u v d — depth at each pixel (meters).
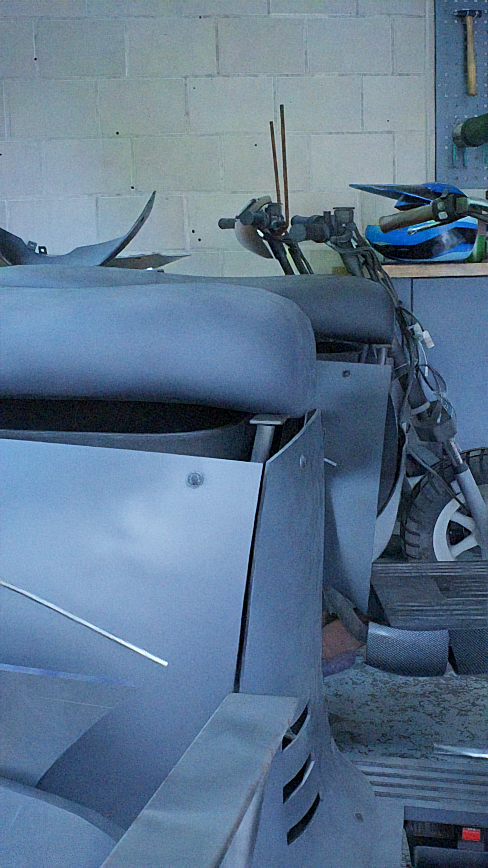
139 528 0.781
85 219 3.423
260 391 0.833
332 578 1.527
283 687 0.846
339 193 3.488
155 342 0.803
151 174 3.417
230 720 0.345
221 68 3.376
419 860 1.024
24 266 1.559
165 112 3.384
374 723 1.810
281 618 0.830
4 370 0.810
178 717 0.789
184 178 3.429
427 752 1.694
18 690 0.463
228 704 0.363
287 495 0.820
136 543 0.779
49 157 3.374
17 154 3.362
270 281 1.540
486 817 1.026
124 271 1.547
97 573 0.773
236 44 3.366
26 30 3.293
